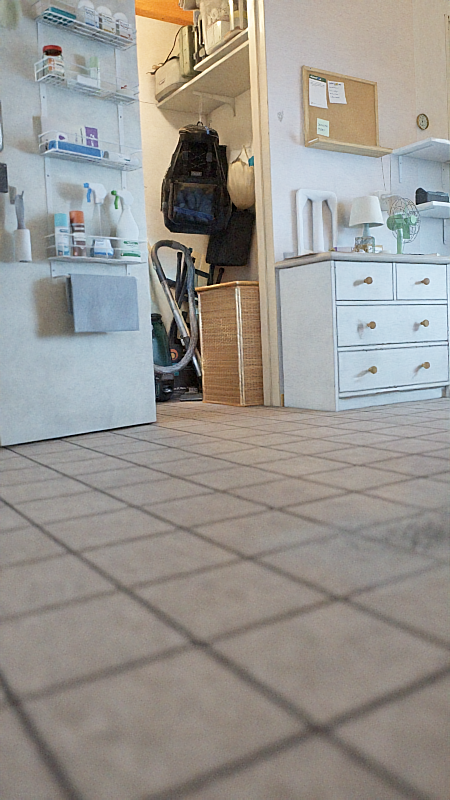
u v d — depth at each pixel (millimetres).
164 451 2031
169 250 4218
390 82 3438
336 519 1204
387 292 2973
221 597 866
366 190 3381
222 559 1015
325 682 640
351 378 2882
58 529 1220
